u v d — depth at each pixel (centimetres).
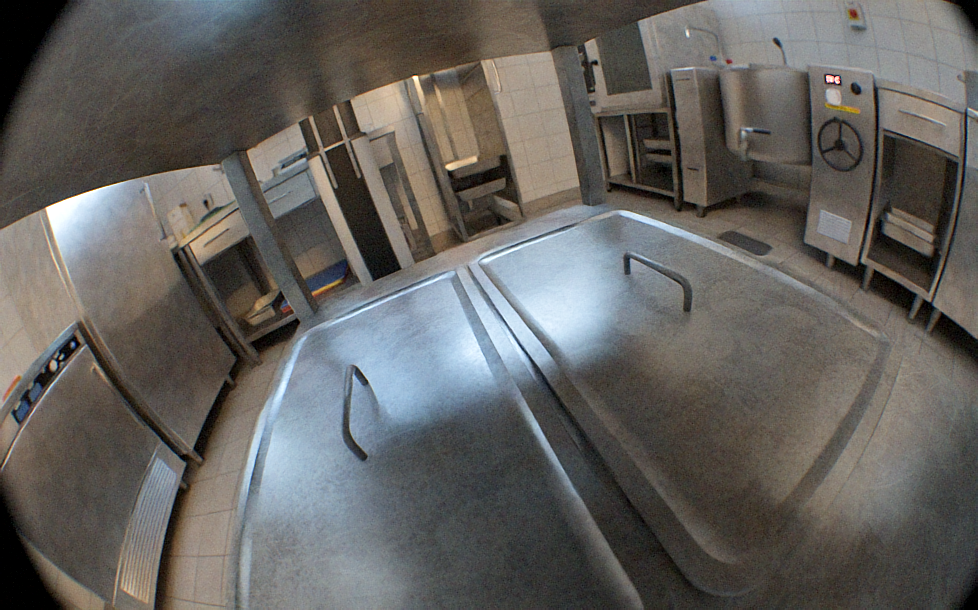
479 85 145.4
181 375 87.4
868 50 42.0
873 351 15.3
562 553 13.9
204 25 6.1
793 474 12.4
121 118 6.2
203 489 74.4
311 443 24.8
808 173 127.1
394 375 31.0
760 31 99.2
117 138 7.3
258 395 124.0
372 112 167.8
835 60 66.5
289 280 47.2
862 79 38.3
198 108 14.3
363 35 19.9
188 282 159.2
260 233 41.5
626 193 236.7
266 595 11.5
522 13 25.3
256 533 16.3
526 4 22.7
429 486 19.5
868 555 5.3
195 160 24.7
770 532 10.3
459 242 224.8
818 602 5.5
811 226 94.0
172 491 59.3
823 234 89.0
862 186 61.4
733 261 32.8
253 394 125.8
